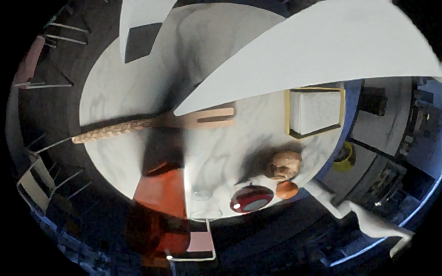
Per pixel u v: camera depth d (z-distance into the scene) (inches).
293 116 9.21
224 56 6.94
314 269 62.92
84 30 12.13
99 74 5.09
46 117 18.30
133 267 49.16
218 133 8.73
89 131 5.70
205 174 9.72
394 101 32.56
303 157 12.10
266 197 8.23
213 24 5.84
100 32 17.04
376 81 41.52
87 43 16.58
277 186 11.89
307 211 61.61
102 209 39.29
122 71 5.60
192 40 6.05
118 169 7.66
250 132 9.32
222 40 6.47
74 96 22.47
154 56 5.87
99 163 7.02
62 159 25.82
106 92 5.73
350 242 58.43
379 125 42.30
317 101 8.18
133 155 7.68
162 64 6.21
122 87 5.99
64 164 26.65
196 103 2.12
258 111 8.88
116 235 51.08
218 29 6.07
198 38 6.08
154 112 7.15
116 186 8.07
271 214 74.03
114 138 6.89
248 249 73.89
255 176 11.19
